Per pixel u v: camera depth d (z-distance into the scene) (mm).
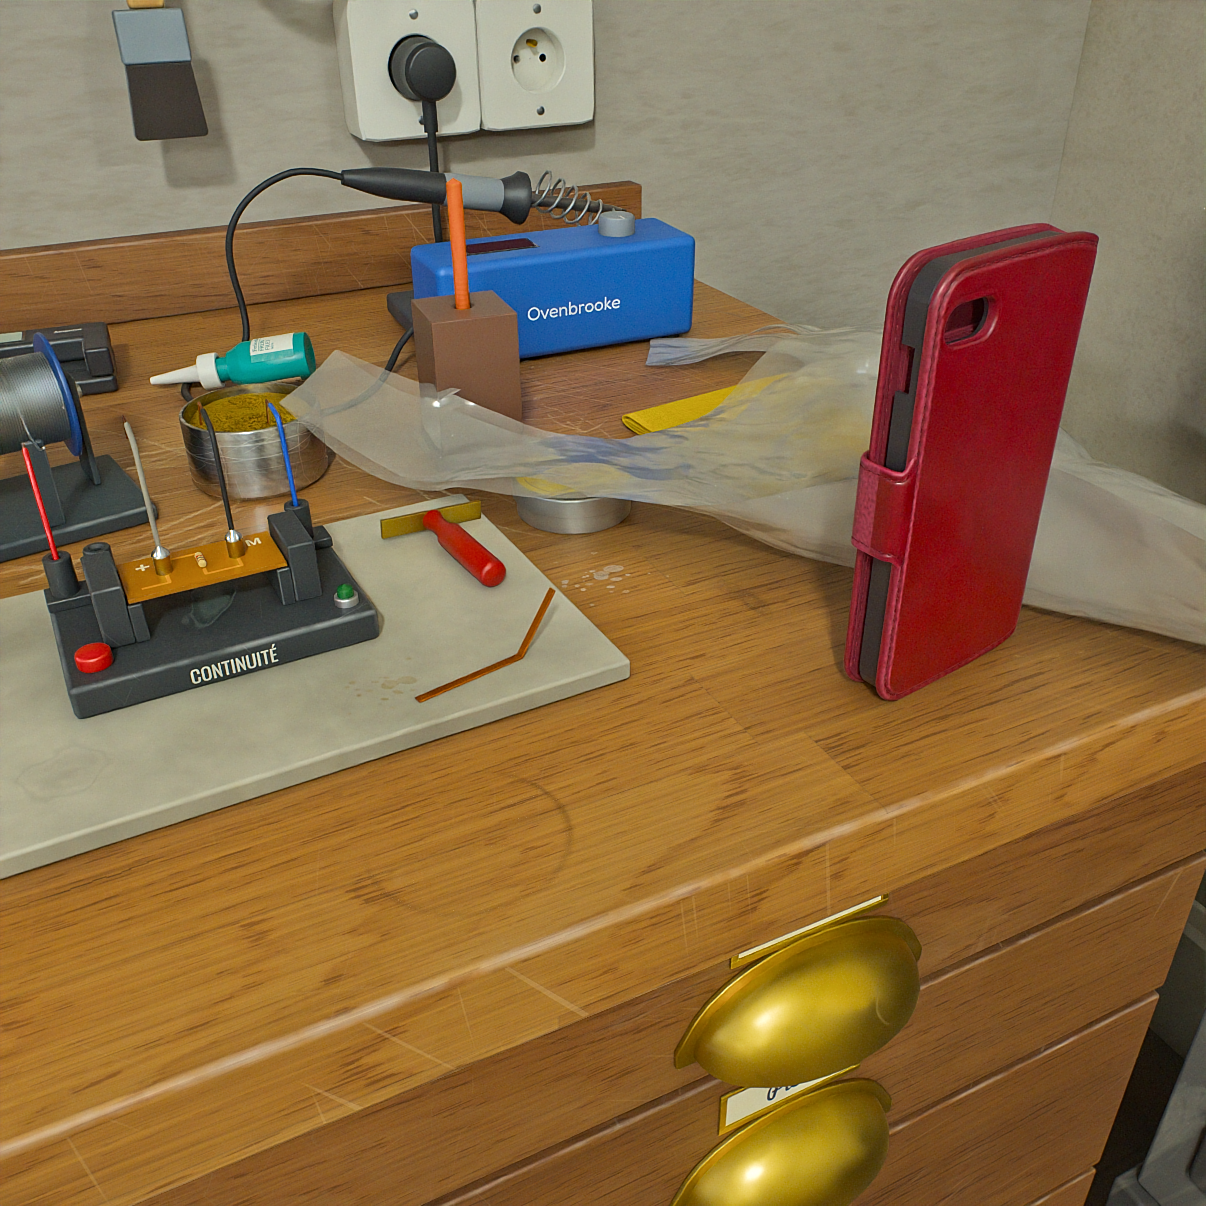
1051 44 984
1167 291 982
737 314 737
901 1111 477
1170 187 956
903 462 329
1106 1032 534
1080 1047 528
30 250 699
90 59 679
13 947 289
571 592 437
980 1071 493
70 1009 272
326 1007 272
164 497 513
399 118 738
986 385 329
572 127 829
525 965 288
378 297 779
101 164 707
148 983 278
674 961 315
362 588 425
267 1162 316
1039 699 375
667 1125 400
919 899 405
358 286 792
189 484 524
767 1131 425
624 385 628
